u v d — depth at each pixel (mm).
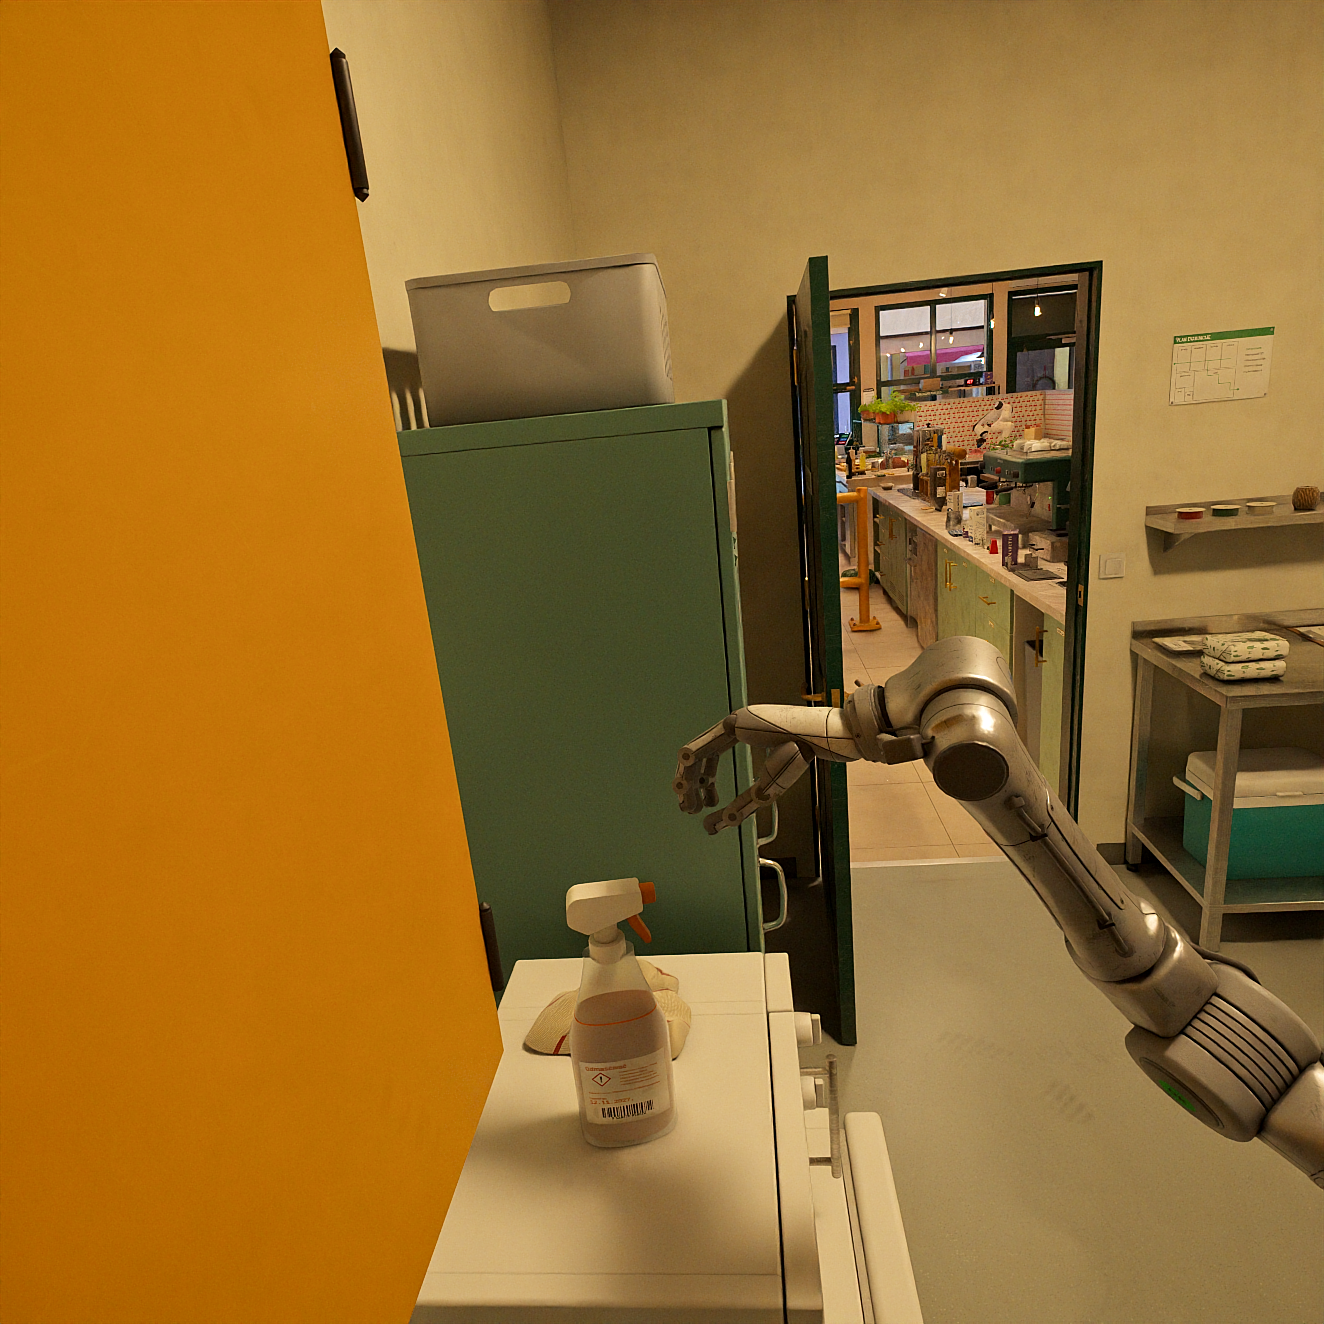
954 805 3844
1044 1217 1937
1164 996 649
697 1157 822
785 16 2576
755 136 2672
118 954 216
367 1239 333
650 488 1030
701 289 2810
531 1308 703
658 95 2662
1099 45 2534
